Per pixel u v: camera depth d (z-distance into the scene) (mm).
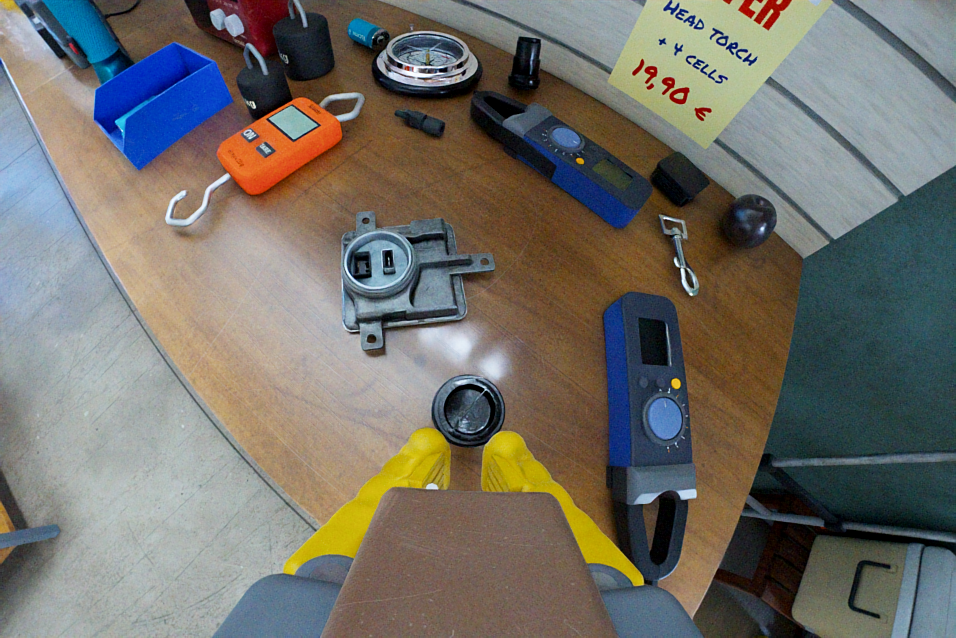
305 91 371
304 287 275
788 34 230
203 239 278
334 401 245
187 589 770
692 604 214
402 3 476
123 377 976
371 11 473
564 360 282
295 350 255
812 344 488
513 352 278
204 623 739
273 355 251
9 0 469
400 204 318
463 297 287
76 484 804
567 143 323
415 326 276
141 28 419
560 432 259
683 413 233
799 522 617
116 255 259
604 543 85
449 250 298
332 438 235
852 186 281
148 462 893
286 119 310
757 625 917
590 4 333
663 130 406
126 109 313
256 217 294
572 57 405
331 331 265
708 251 354
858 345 418
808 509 773
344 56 408
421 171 337
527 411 262
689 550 232
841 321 419
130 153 278
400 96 382
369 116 362
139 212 279
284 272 278
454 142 359
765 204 321
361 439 238
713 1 252
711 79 315
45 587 651
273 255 282
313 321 266
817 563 675
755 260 364
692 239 357
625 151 397
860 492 614
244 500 916
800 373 547
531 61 373
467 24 451
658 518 230
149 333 1053
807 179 316
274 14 347
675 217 365
